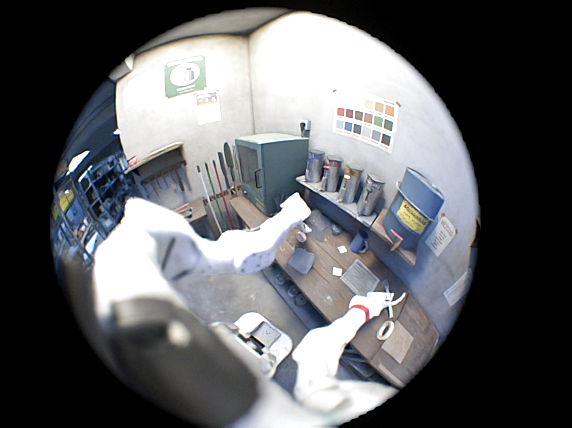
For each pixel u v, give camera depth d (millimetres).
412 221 298
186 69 485
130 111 443
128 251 86
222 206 1766
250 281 1553
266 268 1465
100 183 1524
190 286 1480
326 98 531
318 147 814
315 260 763
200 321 96
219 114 1035
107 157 2363
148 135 745
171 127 850
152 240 146
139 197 3576
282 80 658
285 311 1264
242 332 839
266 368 187
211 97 862
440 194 185
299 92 642
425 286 334
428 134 150
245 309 1299
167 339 105
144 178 957
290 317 1208
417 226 282
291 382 628
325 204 1011
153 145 841
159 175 1044
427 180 264
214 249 302
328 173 721
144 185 967
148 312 52
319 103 593
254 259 350
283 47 370
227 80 796
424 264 361
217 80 749
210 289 1468
